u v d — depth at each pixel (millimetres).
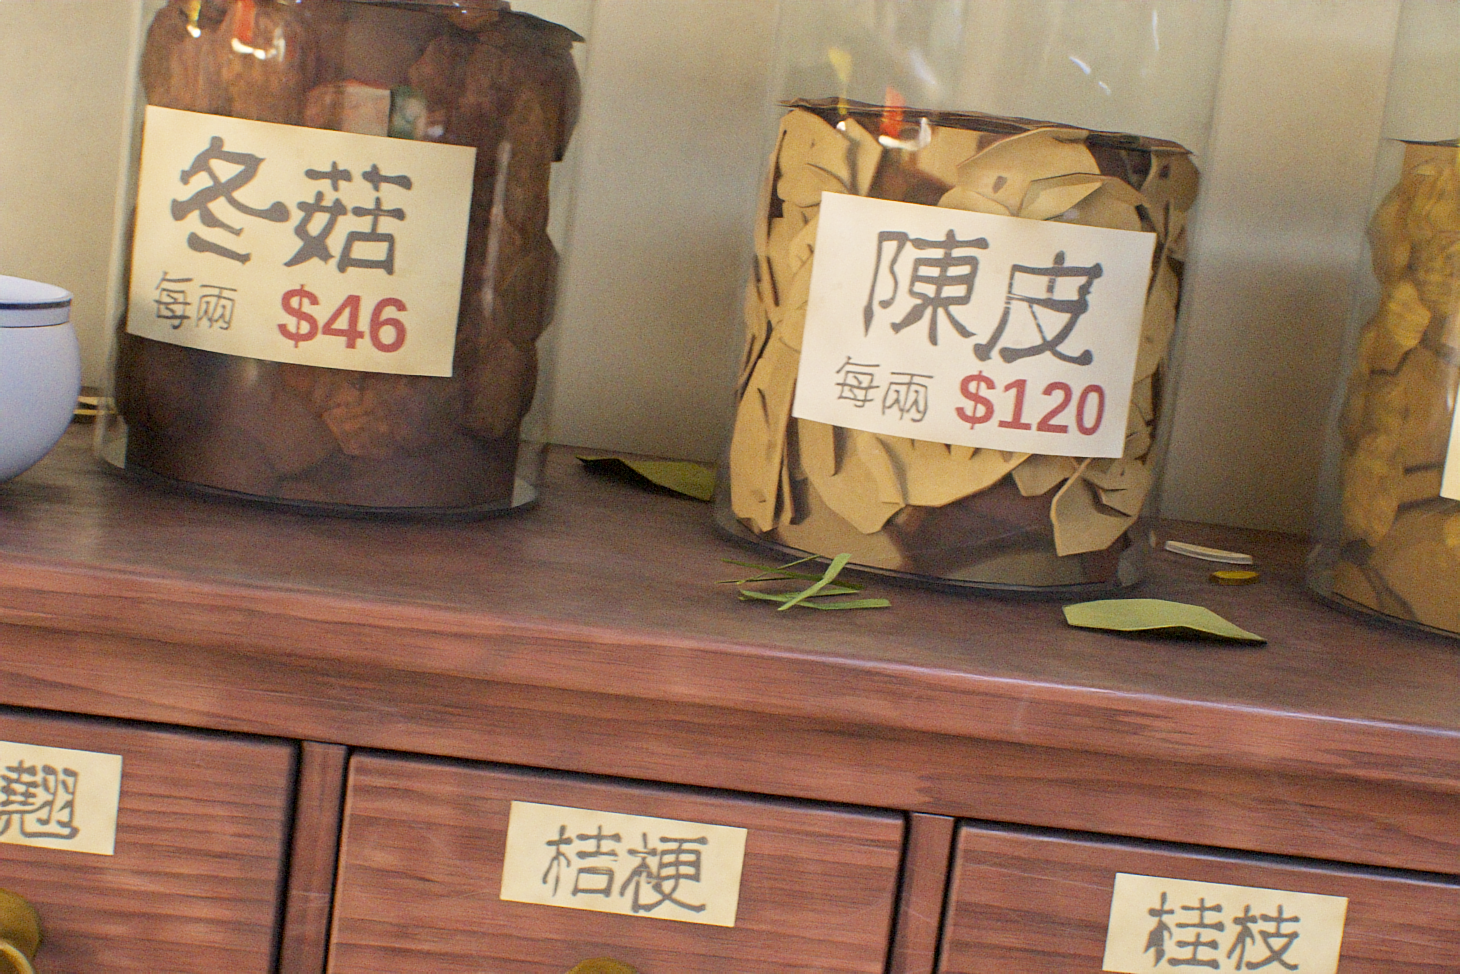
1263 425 1224
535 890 836
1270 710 811
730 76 1193
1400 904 842
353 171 905
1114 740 811
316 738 830
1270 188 1206
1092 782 837
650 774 834
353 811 831
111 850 831
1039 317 918
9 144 1192
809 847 836
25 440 866
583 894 836
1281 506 1230
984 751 835
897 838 836
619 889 836
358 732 830
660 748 833
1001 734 811
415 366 925
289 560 841
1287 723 811
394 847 833
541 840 833
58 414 878
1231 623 924
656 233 1204
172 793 829
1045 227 913
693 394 1217
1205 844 842
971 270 914
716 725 832
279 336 913
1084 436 935
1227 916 842
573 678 805
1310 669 878
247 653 825
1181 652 880
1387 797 840
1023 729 810
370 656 803
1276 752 813
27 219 1198
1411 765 814
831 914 839
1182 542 1146
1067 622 909
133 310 942
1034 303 917
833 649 810
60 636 823
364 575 832
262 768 828
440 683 828
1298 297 1214
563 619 805
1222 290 1213
